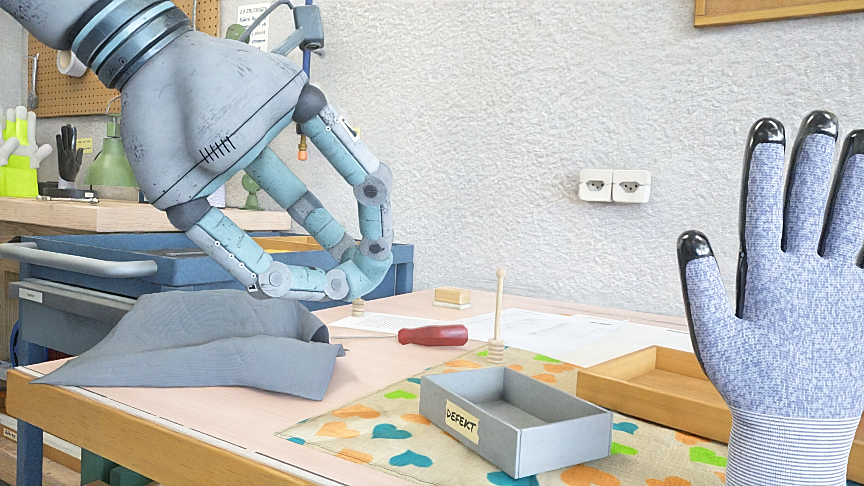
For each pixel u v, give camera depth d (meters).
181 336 0.647
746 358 0.332
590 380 0.544
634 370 0.634
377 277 0.385
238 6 1.726
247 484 0.396
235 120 0.295
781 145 0.329
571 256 1.234
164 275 0.802
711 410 0.471
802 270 0.329
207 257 0.834
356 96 1.513
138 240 1.186
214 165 0.299
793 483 0.324
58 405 0.516
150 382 0.532
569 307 1.115
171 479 0.438
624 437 0.472
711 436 0.471
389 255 0.388
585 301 1.221
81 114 2.116
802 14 1.003
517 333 0.836
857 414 0.334
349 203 1.532
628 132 1.170
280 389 0.521
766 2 1.034
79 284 0.917
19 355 1.009
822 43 1.004
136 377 0.535
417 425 0.474
